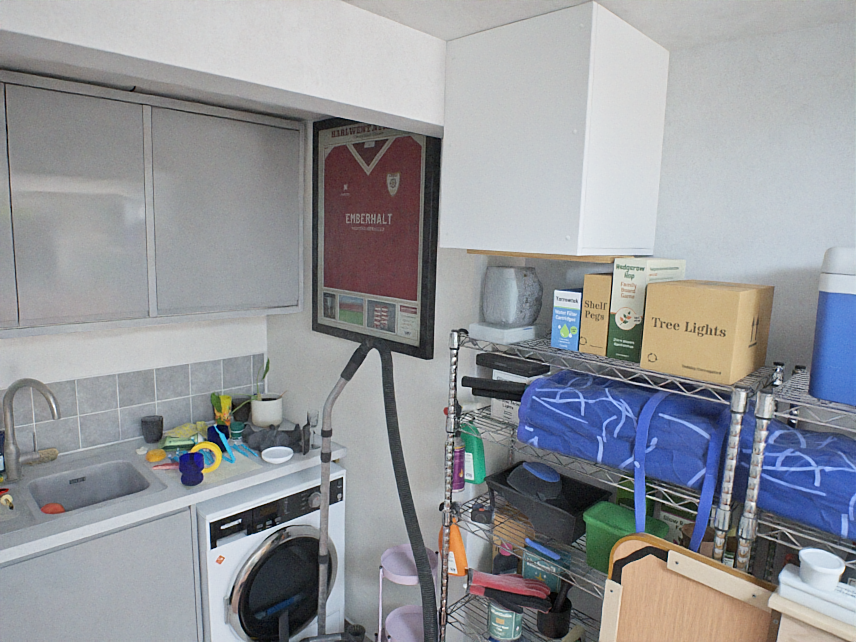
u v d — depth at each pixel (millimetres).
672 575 1212
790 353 1386
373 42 1353
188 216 2035
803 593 990
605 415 1340
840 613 948
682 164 1532
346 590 2450
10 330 1685
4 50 945
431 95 1514
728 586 1113
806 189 1330
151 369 2358
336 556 2281
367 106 1366
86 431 2202
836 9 1183
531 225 1386
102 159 1806
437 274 1895
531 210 1382
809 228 1333
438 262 1887
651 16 1292
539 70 1331
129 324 1938
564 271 1824
